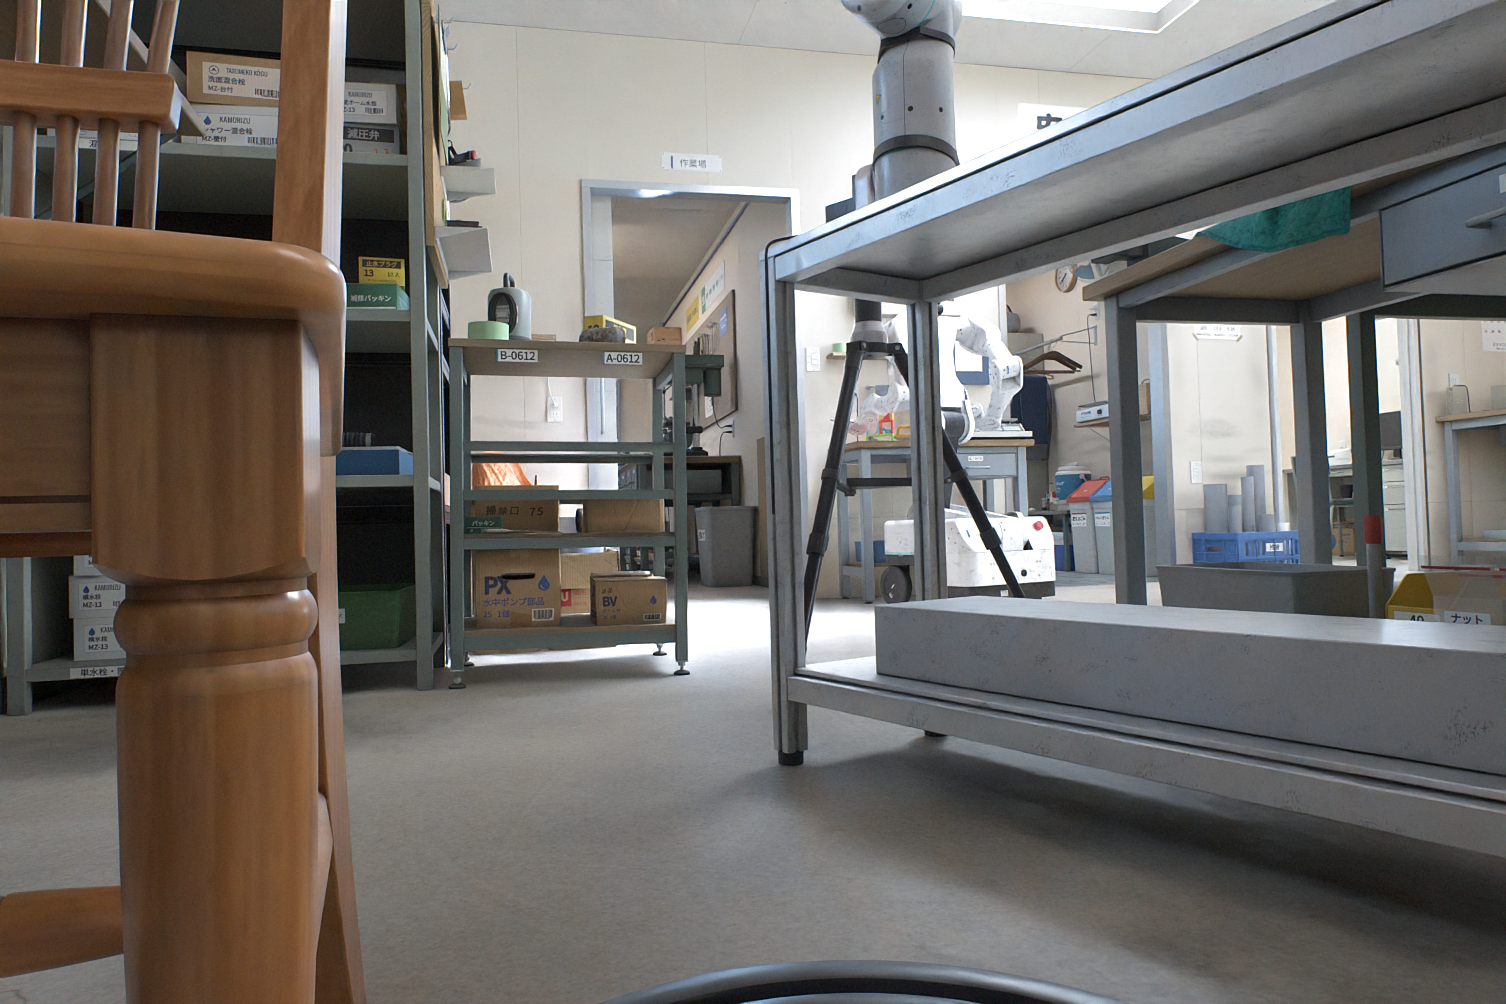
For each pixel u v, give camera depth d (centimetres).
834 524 494.5
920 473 171.8
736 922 92.5
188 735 28.1
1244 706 98.0
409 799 138.9
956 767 148.3
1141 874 102.0
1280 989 76.6
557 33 471.9
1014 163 113.5
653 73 481.7
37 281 25.0
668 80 483.2
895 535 423.8
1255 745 93.4
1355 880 98.7
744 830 120.5
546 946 88.4
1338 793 84.6
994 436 467.3
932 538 169.6
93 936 46.2
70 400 28.3
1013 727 114.3
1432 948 83.0
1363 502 209.1
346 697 229.2
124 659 231.6
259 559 28.8
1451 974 78.3
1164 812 123.0
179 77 242.6
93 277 25.4
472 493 239.5
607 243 485.1
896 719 130.8
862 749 161.9
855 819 123.7
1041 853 109.2
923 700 127.8
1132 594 196.4
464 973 83.4
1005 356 429.9
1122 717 108.1
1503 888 95.6
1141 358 638.6
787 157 495.5
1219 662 100.2
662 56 483.0
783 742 151.9
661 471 291.1
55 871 112.4
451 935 91.4
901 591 422.8
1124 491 196.9
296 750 30.1
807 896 98.5
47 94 68.0
